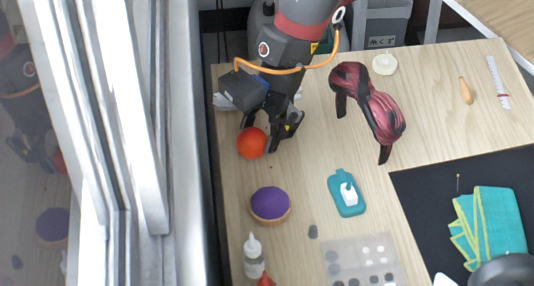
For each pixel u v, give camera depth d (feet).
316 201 4.023
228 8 8.657
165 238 2.498
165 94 3.046
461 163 4.326
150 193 2.326
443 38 9.095
